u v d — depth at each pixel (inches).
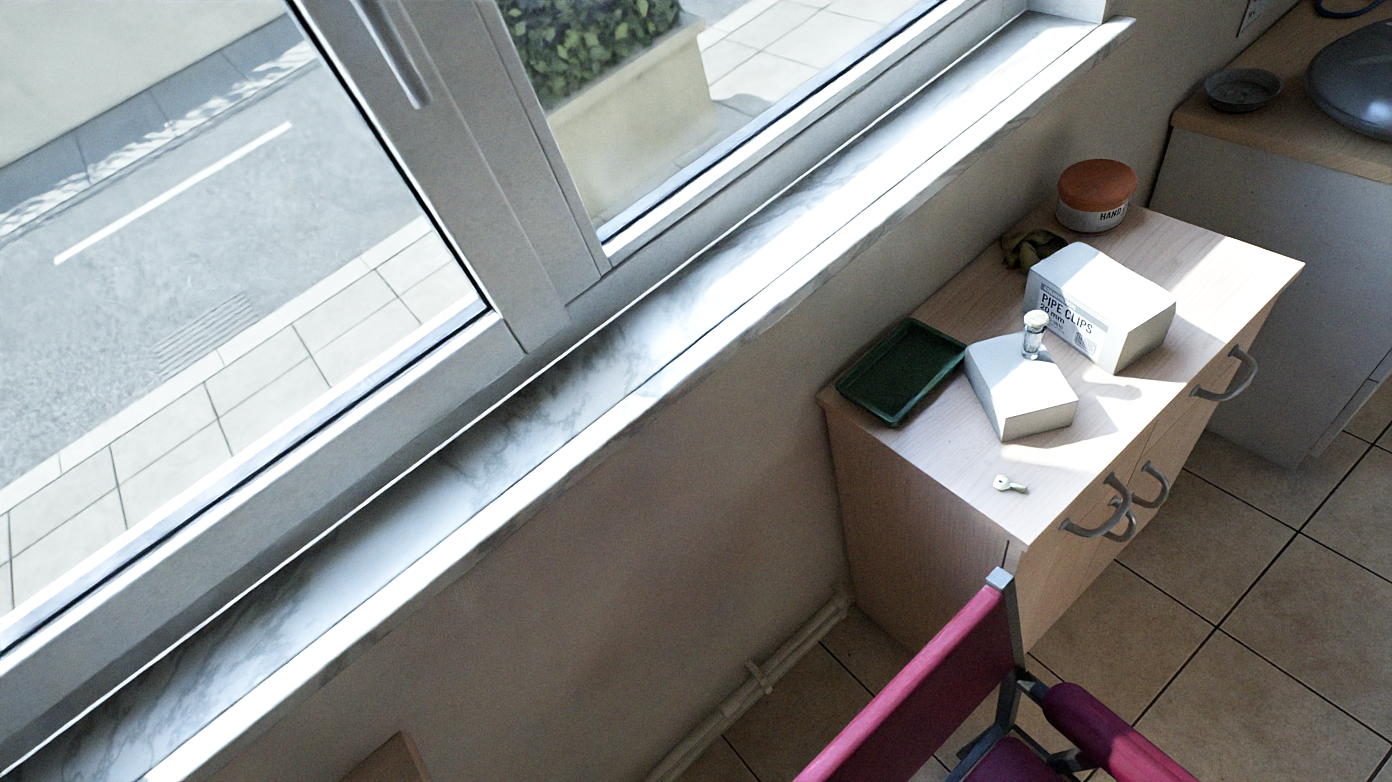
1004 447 35.56
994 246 43.94
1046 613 50.53
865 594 59.75
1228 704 52.91
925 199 34.43
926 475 35.92
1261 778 49.85
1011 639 32.26
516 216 27.85
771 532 46.86
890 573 50.97
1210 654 55.13
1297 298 51.89
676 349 31.58
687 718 55.40
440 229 26.29
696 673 51.73
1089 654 57.27
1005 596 29.81
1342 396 53.95
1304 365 54.74
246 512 26.62
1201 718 52.81
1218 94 49.30
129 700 27.61
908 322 40.96
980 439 36.16
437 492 30.06
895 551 47.19
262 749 28.55
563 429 30.40
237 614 28.82
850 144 37.46
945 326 41.13
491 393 31.82
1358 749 49.46
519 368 32.05
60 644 24.91
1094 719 31.50
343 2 20.01
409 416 28.83
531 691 38.91
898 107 38.37
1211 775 50.65
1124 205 41.03
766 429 39.43
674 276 34.62
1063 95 39.94
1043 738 54.59
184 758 25.46
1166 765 30.09
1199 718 52.84
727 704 54.99
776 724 60.08
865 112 37.21
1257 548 58.85
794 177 36.51
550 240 29.42
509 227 27.04
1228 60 51.82
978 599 29.26
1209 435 65.67
